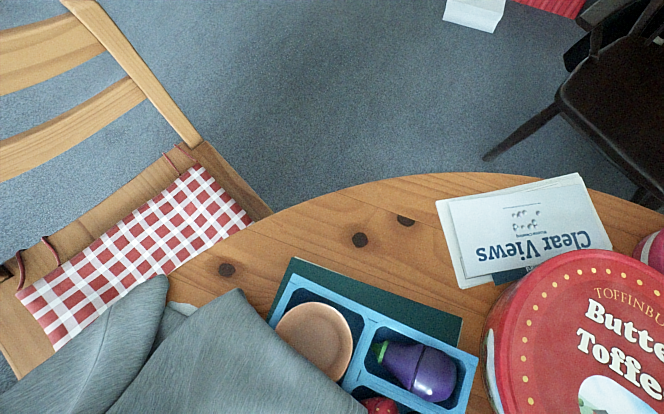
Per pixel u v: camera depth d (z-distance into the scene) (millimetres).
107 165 1272
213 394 335
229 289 437
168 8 1606
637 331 357
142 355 383
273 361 355
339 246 469
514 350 342
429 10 1705
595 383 335
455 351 389
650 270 383
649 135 951
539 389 329
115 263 699
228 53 1519
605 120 960
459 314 443
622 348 349
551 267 378
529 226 492
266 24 1601
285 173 1305
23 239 1155
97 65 1451
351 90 1480
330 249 466
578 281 374
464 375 384
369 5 1693
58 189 1224
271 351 358
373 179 1318
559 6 1720
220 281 441
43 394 389
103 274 689
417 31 1643
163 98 704
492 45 1636
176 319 408
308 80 1487
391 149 1375
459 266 466
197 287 436
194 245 733
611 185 1372
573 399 328
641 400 334
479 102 1497
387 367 380
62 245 733
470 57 1598
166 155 828
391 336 416
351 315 421
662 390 340
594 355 344
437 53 1595
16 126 1315
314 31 1602
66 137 615
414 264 465
